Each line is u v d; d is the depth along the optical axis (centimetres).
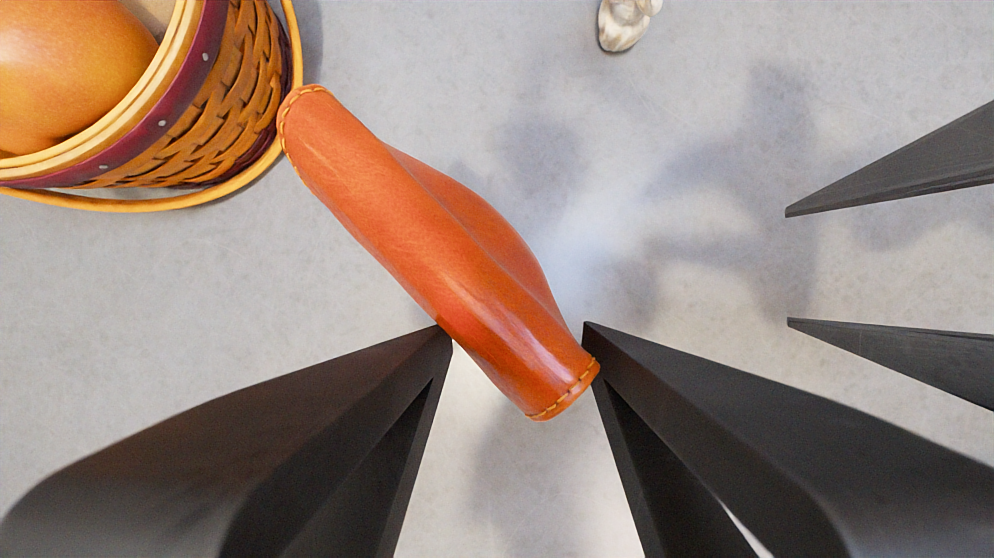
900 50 27.9
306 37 29.7
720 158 28.5
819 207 9.2
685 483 7.3
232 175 29.5
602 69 28.8
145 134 19.3
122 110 18.3
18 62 15.8
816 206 9.1
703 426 5.1
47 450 31.0
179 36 18.2
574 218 29.0
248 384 30.2
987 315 27.9
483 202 10.5
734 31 28.4
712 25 28.4
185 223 30.3
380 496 7.2
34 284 30.8
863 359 28.3
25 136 18.0
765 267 28.5
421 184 9.3
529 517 29.5
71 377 30.8
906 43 27.9
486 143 29.2
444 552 29.8
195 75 19.4
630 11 23.7
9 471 31.1
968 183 8.5
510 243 10.1
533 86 29.0
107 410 30.7
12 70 15.8
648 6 22.0
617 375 8.2
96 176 20.2
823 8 28.1
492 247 9.5
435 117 29.3
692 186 28.6
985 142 7.1
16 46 15.7
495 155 29.2
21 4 15.7
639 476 7.4
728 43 28.4
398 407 7.1
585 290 29.1
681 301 28.8
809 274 28.4
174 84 18.7
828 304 28.4
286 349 30.1
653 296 28.9
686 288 28.8
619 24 25.3
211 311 30.3
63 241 30.7
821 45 28.1
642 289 28.9
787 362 28.5
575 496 29.3
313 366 6.8
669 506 7.0
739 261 28.6
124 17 18.5
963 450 28.1
